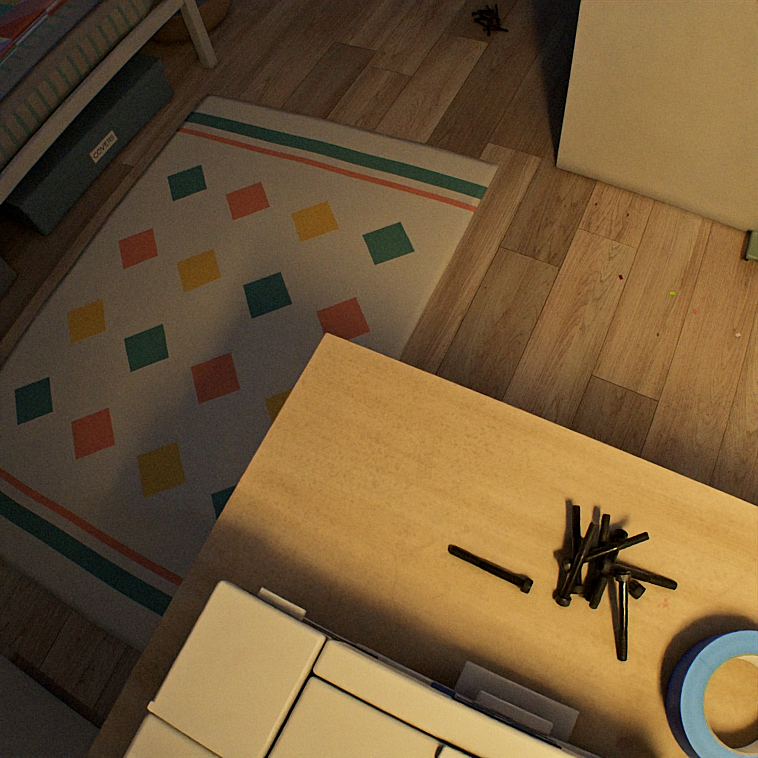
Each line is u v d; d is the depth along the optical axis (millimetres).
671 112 1495
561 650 512
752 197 1586
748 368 1533
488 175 1868
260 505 595
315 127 2035
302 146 2008
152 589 1470
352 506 585
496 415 606
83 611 1461
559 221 1781
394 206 1861
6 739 1009
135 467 1609
